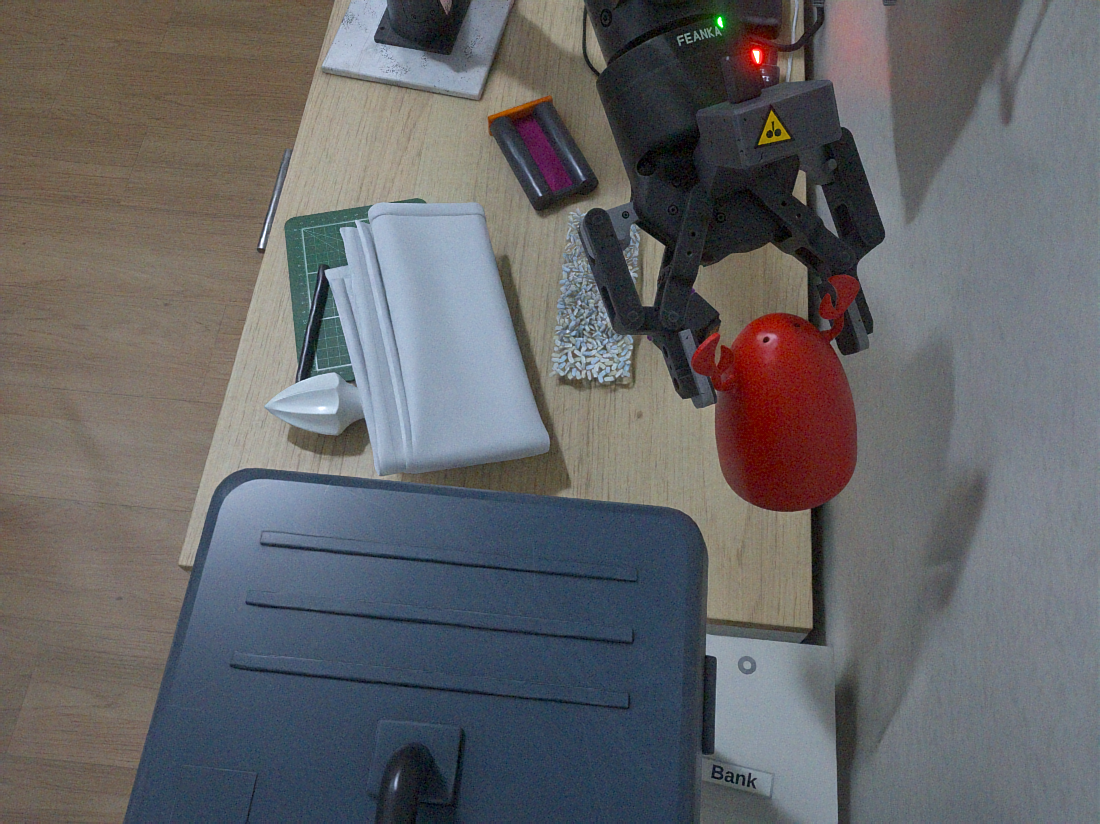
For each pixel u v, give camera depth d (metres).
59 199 1.833
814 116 0.382
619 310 0.464
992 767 0.460
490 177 0.944
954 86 0.600
